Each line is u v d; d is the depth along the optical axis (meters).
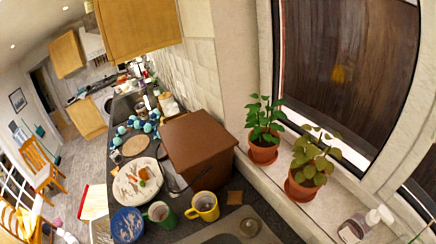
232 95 0.540
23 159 1.198
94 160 2.144
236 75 0.505
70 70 1.949
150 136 0.932
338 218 0.318
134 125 0.984
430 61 0.074
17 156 1.046
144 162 0.730
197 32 0.470
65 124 3.386
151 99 1.334
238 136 0.625
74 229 1.190
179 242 0.455
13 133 1.019
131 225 0.499
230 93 0.531
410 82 0.143
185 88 0.867
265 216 0.502
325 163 0.264
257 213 0.516
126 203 0.550
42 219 0.865
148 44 0.542
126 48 0.503
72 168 2.034
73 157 2.265
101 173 1.915
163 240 0.463
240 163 0.617
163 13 0.498
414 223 0.143
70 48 1.750
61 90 2.973
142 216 0.467
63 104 3.170
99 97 2.362
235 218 0.511
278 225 0.467
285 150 0.538
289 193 0.410
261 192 0.553
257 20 0.420
